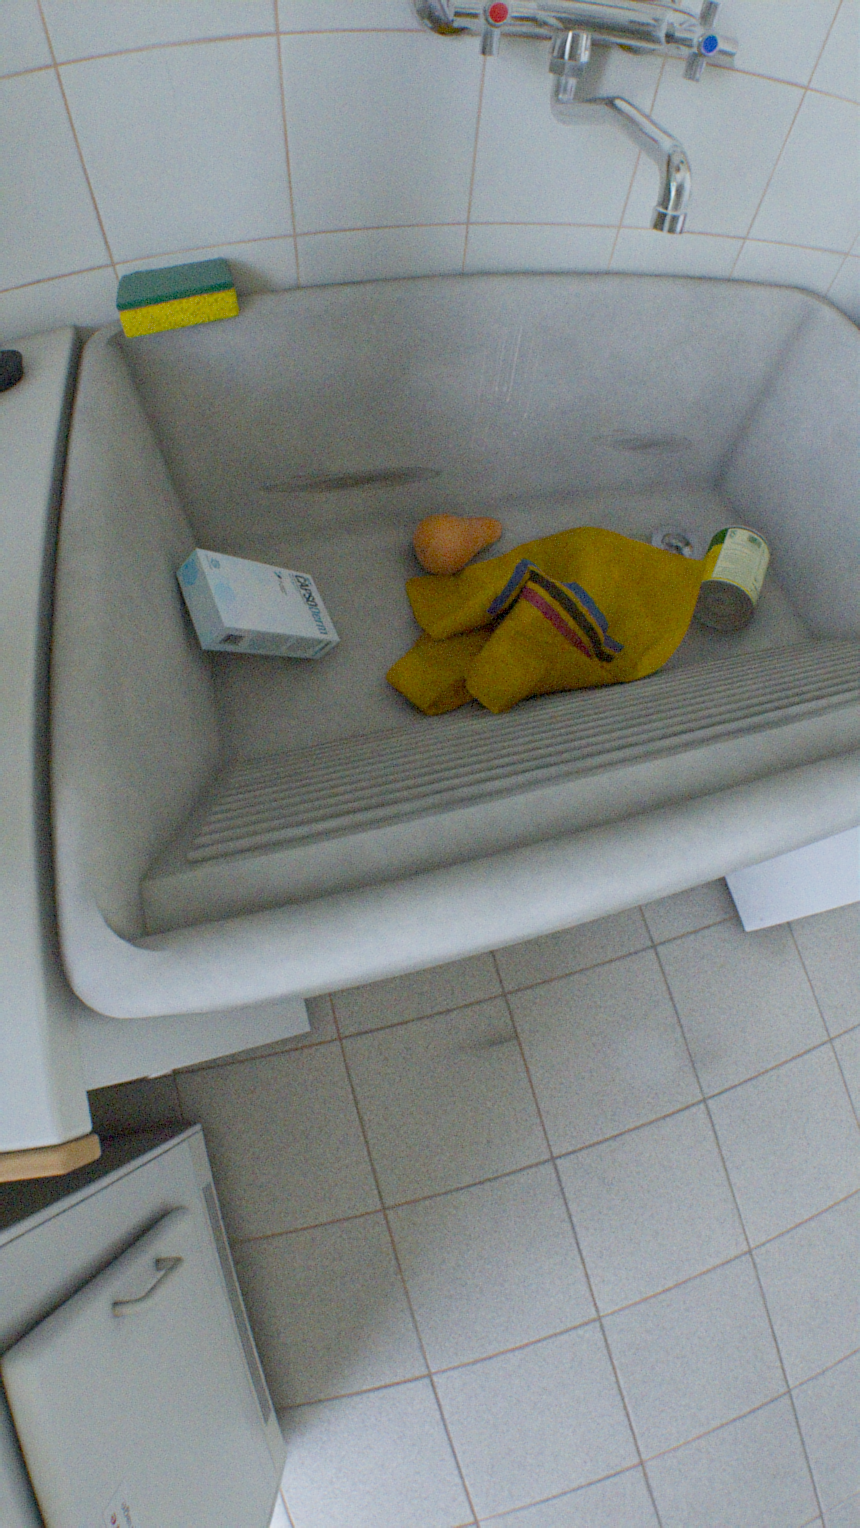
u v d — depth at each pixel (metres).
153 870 0.303
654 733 0.373
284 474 0.617
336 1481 0.695
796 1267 0.872
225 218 0.398
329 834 0.313
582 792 0.323
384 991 1.050
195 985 0.245
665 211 0.279
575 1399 0.775
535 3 0.263
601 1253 0.884
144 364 0.460
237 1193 0.891
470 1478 0.710
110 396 0.400
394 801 0.344
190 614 0.516
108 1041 0.287
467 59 0.328
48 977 0.244
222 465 0.583
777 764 0.338
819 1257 0.879
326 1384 0.768
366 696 0.624
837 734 0.350
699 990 1.080
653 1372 0.796
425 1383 0.780
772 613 0.711
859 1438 0.725
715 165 0.429
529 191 0.434
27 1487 0.267
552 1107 0.985
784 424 0.646
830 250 0.522
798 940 1.128
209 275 0.411
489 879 0.271
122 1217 0.572
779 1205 0.920
